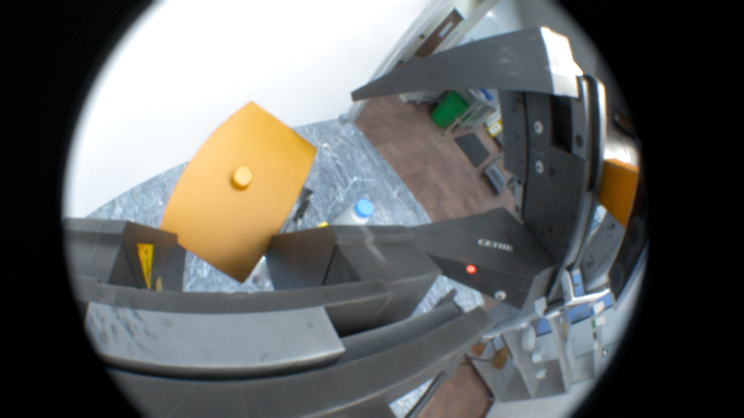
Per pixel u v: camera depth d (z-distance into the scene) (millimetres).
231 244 102
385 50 551
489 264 97
